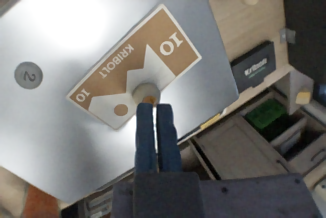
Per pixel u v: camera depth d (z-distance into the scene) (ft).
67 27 0.503
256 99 5.930
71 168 0.776
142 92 0.633
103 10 0.512
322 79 1.073
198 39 0.654
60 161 0.739
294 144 5.061
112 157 0.815
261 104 5.783
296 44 1.138
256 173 4.319
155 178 0.298
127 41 0.564
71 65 0.564
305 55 1.113
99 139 0.743
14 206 1.228
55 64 0.545
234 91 0.839
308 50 1.065
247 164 4.574
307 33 1.000
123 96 0.660
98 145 0.757
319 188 3.975
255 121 5.929
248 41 1.120
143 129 0.504
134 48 0.584
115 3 0.512
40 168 0.724
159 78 0.667
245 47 1.137
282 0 1.036
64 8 0.474
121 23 0.548
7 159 0.650
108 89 0.628
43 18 0.467
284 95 5.519
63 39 0.516
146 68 0.634
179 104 0.778
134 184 0.291
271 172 4.166
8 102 0.548
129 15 0.543
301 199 0.354
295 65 1.259
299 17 0.989
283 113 5.733
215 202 0.344
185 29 0.620
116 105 0.669
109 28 0.544
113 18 0.533
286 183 0.382
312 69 1.116
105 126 0.721
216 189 0.365
